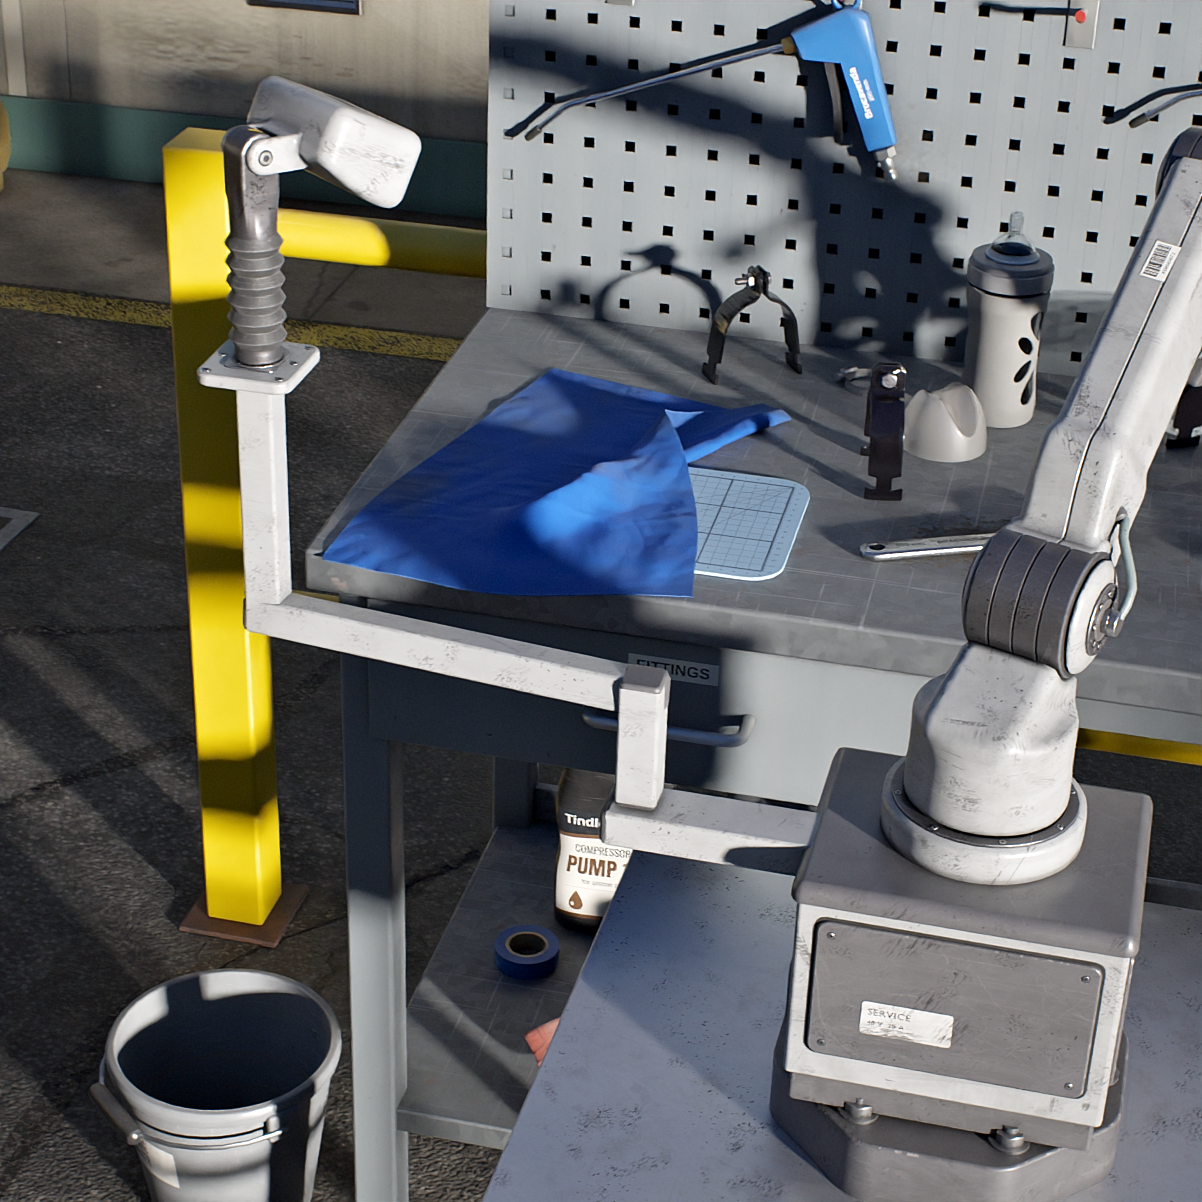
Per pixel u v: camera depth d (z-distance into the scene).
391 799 1.981
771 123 2.152
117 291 4.599
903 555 1.866
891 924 1.430
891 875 1.440
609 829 1.496
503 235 2.263
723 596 1.812
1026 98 2.088
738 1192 1.509
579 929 2.368
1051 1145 1.484
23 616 3.499
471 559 1.849
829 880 1.434
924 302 2.197
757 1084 1.600
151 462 3.957
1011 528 1.454
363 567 1.839
